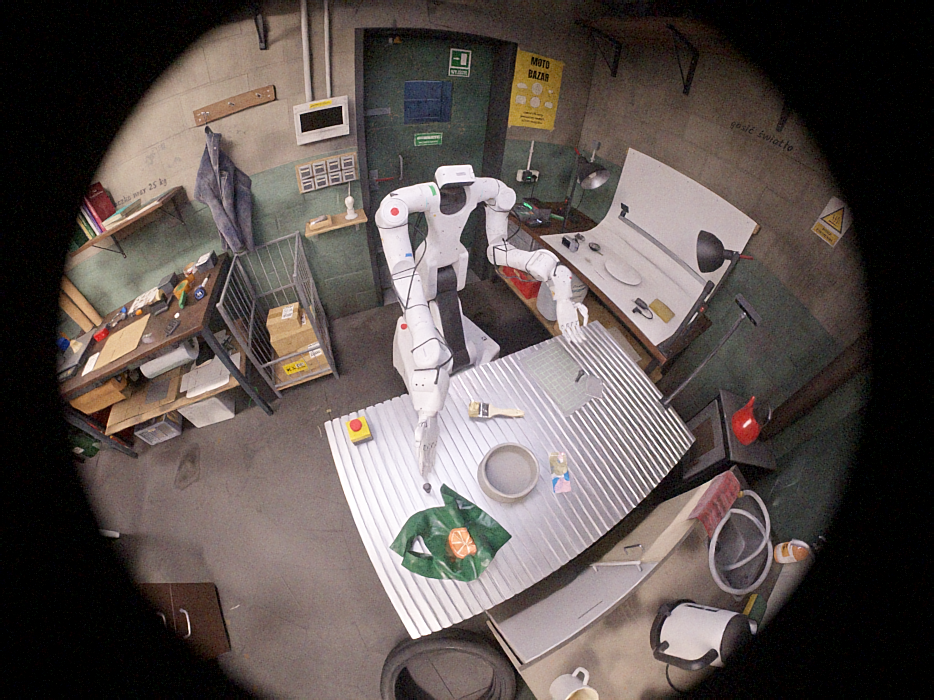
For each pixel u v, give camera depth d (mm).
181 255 1102
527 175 1838
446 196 936
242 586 837
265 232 1381
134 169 591
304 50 695
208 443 1346
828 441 584
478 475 807
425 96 4862
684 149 1099
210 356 1370
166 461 1157
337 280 1921
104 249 637
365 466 825
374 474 801
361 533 675
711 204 1069
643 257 1626
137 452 1102
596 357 1173
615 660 323
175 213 916
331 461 1454
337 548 1137
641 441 918
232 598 767
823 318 643
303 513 1226
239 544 998
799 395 674
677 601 388
